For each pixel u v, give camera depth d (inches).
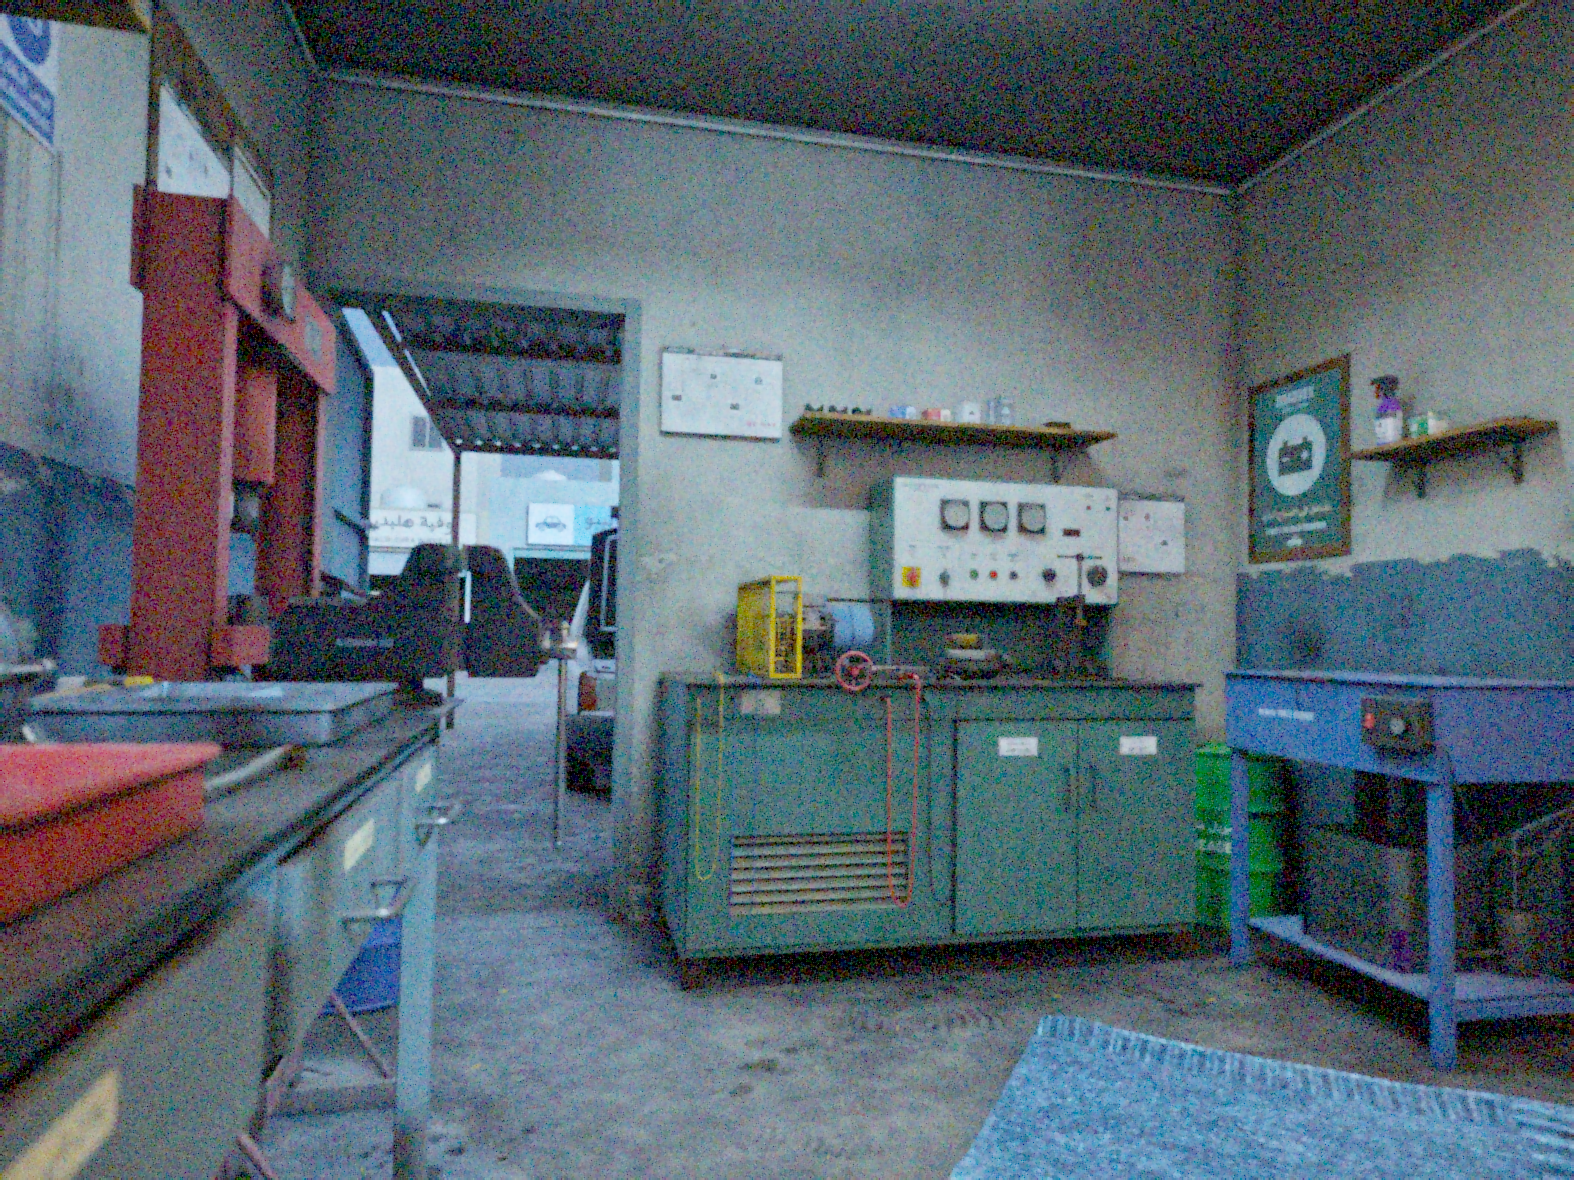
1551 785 103.85
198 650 57.38
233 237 58.00
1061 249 148.27
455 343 262.75
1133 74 125.71
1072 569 135.29
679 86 129.98
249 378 68.45
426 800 46.91
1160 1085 81.28
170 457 57.39
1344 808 130.87
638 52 122.56
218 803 21.57
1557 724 93.36
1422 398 120.52
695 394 134.65
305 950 24.96
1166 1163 69.24
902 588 129.84
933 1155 73.71
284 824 19.82
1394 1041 96.48
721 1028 96.67
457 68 126.76
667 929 128.61
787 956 118.57
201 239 58.14
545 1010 100.59
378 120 127.54
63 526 66.12
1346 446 131.63
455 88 129.77
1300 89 128.65
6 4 47.69
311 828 26.85
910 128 139.73
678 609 133.91
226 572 59.38
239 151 98.18
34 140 61.62
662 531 133.79
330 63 126.20
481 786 243.72
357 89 127.11
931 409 136.14
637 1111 79.72
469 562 50.25
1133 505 148.71
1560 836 102.82
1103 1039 90.48
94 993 14.48
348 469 155.49
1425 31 116.29
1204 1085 81.31
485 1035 94.20
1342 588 132.06
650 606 133.10
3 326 58.67
